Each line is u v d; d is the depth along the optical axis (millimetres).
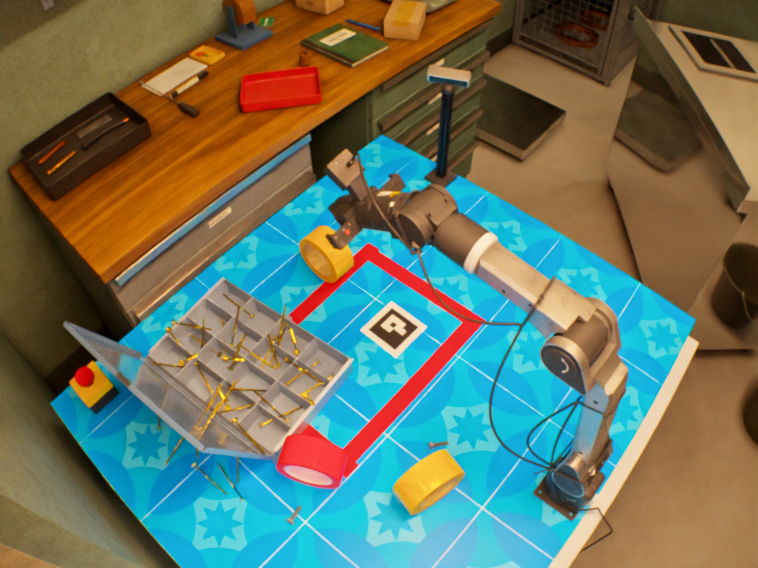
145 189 1180
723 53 1660
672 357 1080
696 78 1548
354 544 890
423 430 1010
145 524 902
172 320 1085
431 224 705
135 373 883
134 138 1252
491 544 883
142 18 1355
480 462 971
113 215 1137
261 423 1020
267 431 1011
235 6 1446
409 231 719
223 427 941
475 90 1916
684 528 1547
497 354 1098
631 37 3165
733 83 1553
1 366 1074
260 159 1252
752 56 1691
